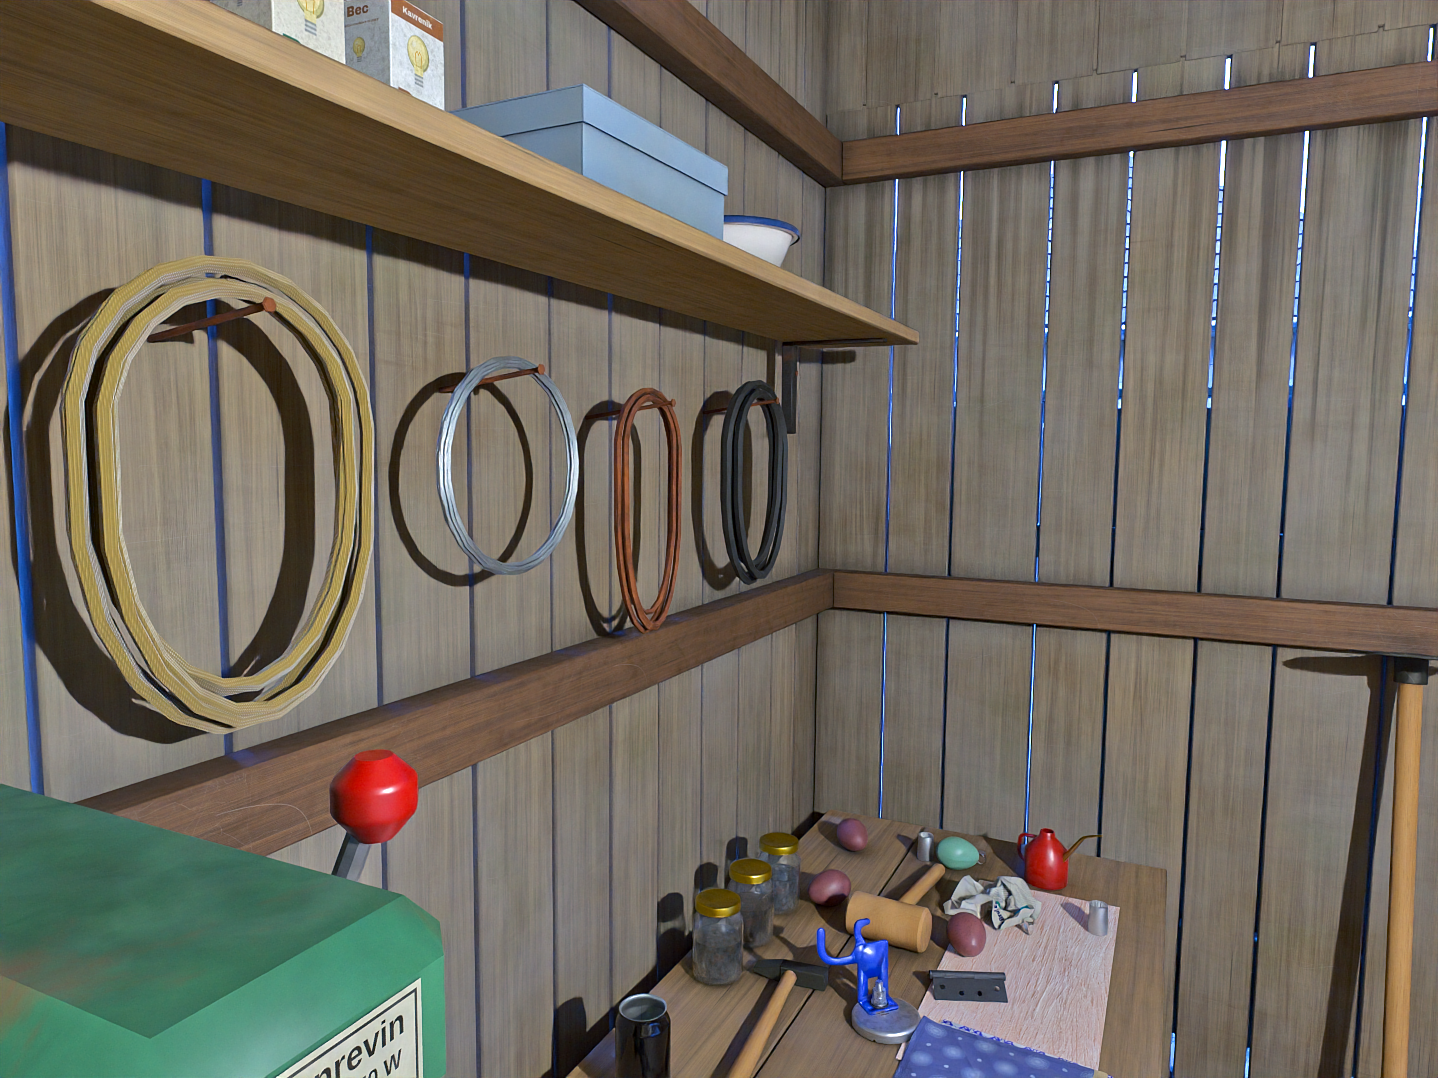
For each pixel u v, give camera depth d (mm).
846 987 1397
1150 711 1856
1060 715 1931
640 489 1413
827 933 1554
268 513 838
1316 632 1689
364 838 402
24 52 483
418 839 1028
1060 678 1925
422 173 691
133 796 709
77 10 436
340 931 316
